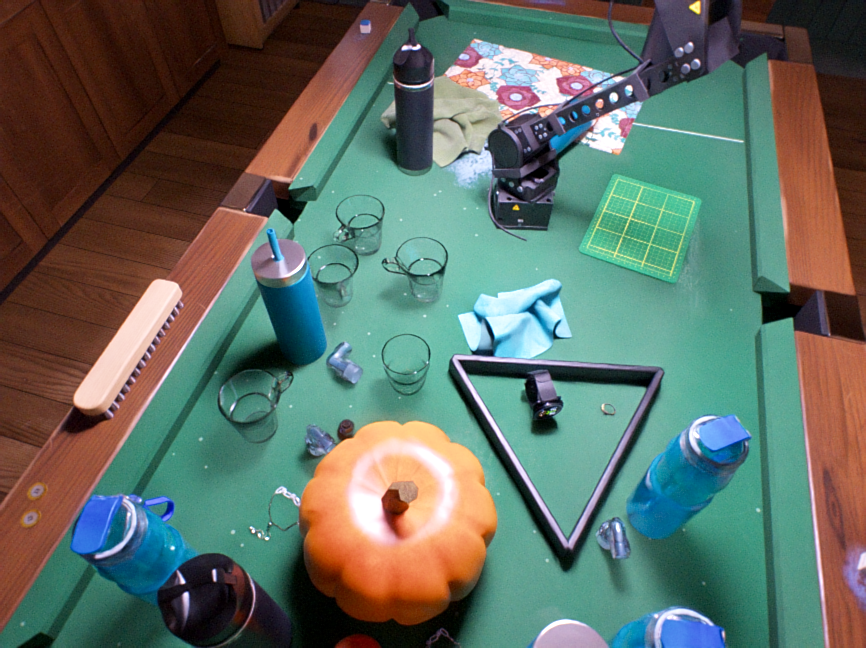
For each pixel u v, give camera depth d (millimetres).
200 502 795
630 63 1446
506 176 1031
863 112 2641
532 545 761
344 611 650
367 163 1218
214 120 2606
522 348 922
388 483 670
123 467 783
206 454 836
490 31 1538
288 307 808
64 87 1958
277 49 2961
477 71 1416
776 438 808
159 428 817
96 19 2030
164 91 2433
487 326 920
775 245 1025
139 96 2310
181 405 842
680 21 666
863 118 2614
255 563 748
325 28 3085
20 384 1803
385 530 628
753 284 1013
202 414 874
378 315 983
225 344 925
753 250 1049
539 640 512
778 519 742
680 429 859
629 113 1315
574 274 1037
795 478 774
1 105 1768
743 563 748
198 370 873
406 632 701
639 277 1033
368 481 663
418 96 1050
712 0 653
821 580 699
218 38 2697
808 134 1211
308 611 715
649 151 1242
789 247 1021
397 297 1006
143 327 862
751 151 1189
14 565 708
